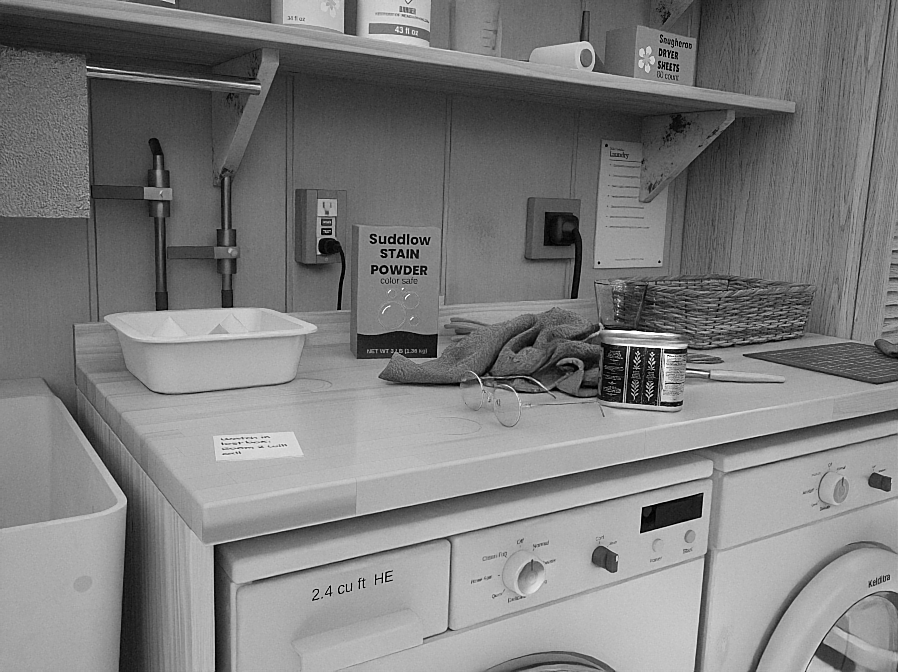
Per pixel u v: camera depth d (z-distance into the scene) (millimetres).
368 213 1430
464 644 831
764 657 1108
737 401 1004
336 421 854
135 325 1076
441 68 1188
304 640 719
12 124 928
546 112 1604
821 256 1580
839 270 1550
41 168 949
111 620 723
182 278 1274
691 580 1014
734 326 1375
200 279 1289
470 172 1530
